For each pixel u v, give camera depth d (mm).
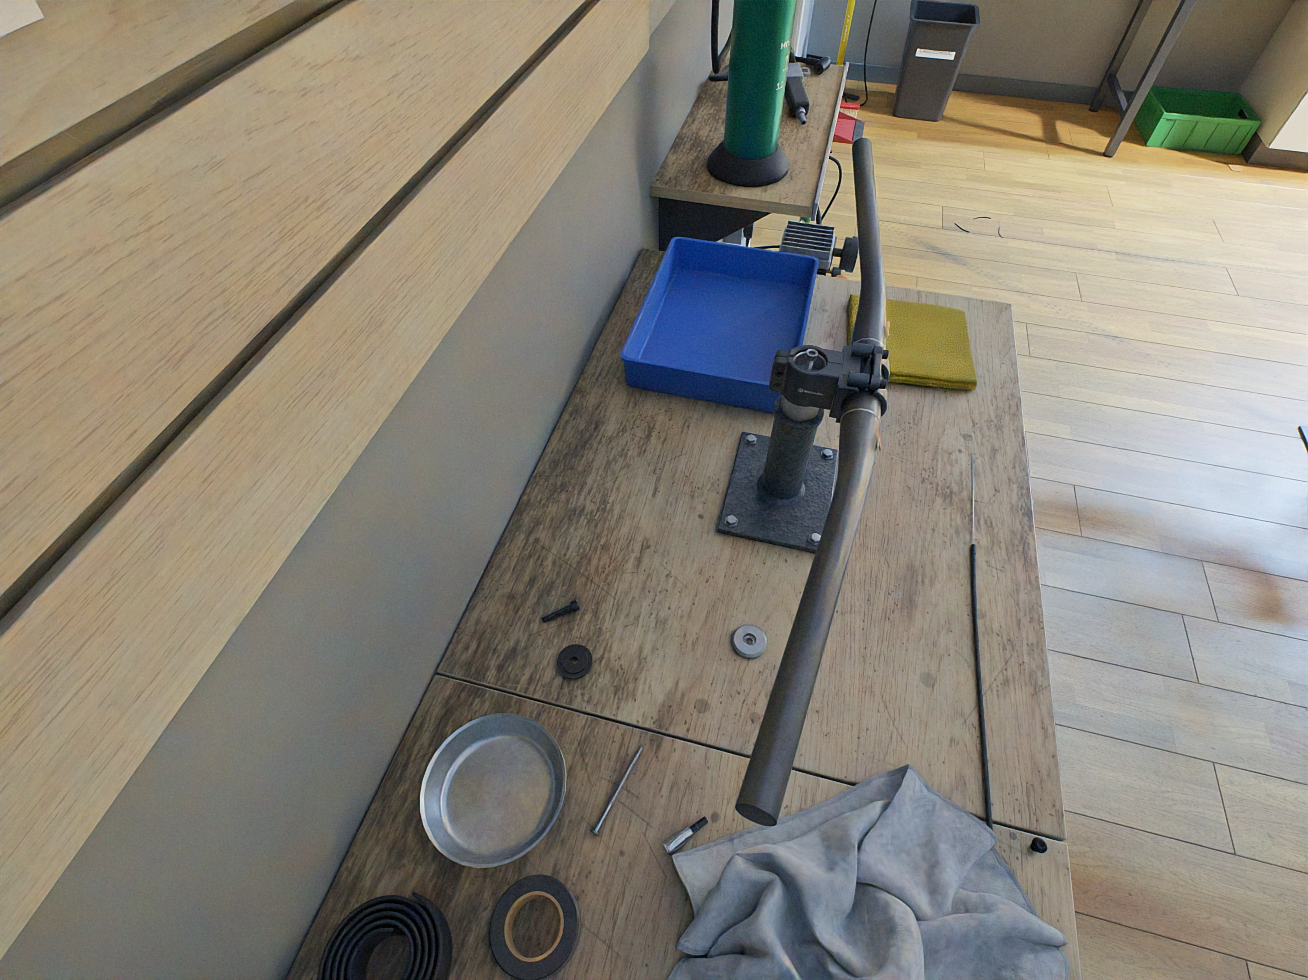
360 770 508
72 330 226
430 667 591
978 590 649
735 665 602
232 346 292
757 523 688
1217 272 2479
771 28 842
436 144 410
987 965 458
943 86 3112
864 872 483
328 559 418
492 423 615
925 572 662
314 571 407
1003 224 2679
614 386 825
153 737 293
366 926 454
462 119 433
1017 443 768
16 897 247
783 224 2676
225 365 290
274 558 344
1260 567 1693
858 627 625
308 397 345
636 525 696
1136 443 1953
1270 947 1202
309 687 425
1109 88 3136
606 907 487
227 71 269
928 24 2937
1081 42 3189
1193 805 1348
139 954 333
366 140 349
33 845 249
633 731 565
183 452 279
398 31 356
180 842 345
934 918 463
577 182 701
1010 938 466
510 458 674
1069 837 1312
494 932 462
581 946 473
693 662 603
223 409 294
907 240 2607
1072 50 3221
